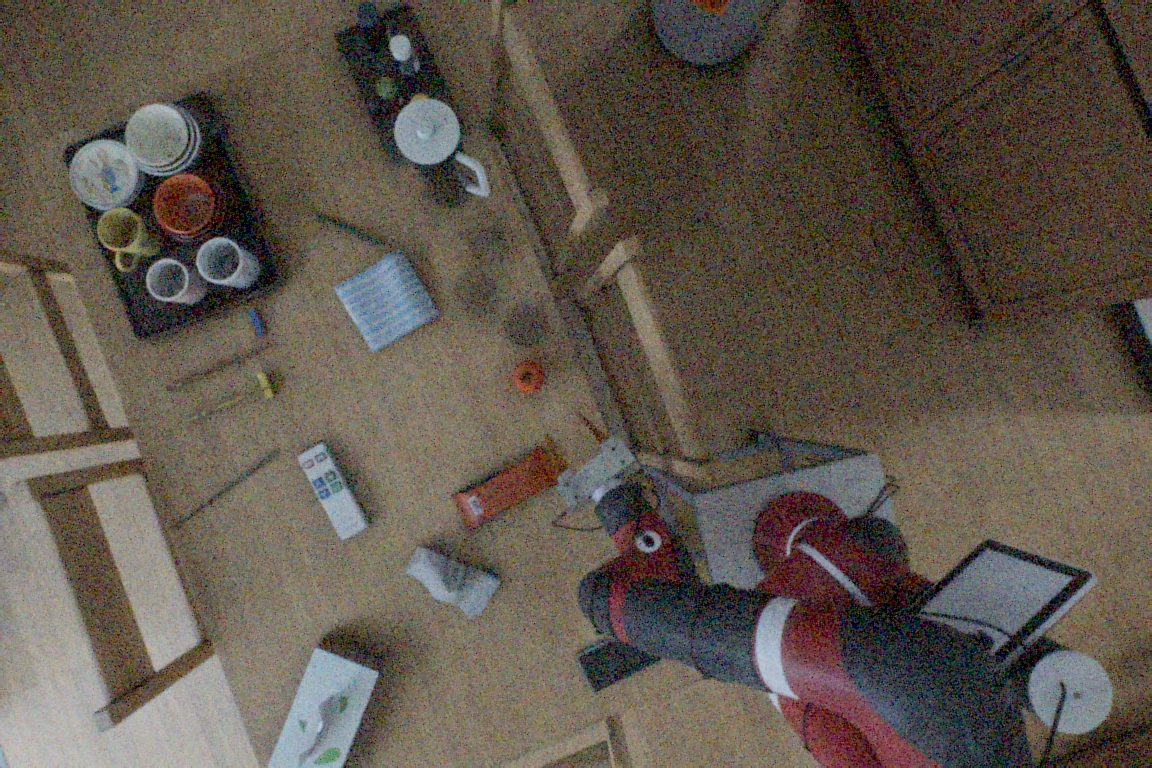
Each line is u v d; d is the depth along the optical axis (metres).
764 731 1.805
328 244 1.101
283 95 1.112
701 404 1.841
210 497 1.084
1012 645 0.636
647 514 0.869
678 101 1.876
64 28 1.882
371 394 1.091
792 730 1.805
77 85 1.875
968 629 0.693
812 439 1.837
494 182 1.106
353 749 1.068
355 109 1.111
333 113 1.110
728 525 1.186
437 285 1.099
